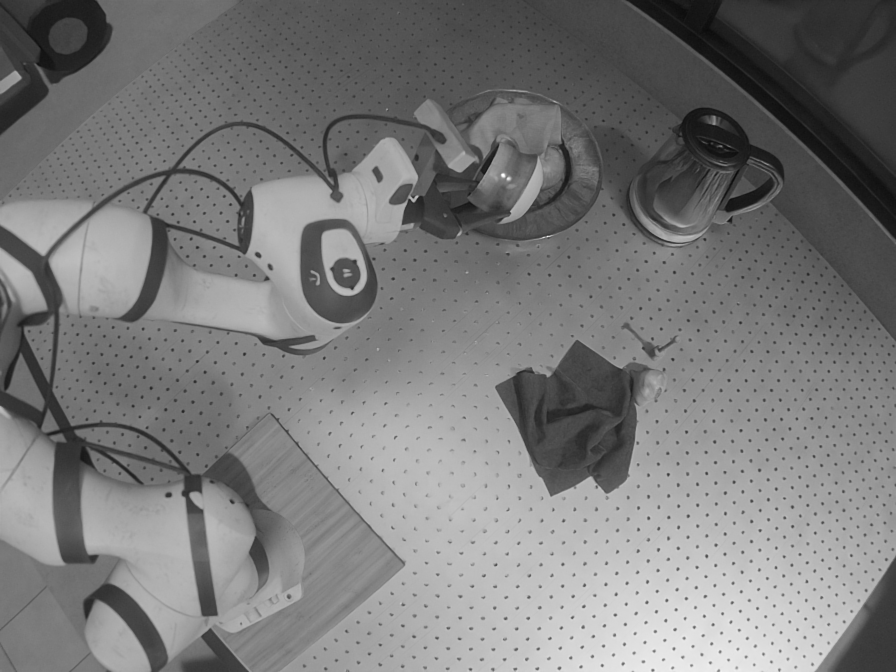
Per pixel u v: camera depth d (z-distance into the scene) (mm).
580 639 809
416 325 951
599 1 1192
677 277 984
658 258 994
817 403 921
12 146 2124
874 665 1560
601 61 1123
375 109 1074
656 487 880
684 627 812
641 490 879
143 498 472
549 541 855
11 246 381
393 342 942
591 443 843
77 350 925
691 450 898
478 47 1128
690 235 959
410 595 828
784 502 870
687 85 1188
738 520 863
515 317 958
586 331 953
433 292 968
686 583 834
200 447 885
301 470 862
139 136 1060
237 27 1147
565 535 858
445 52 1119
